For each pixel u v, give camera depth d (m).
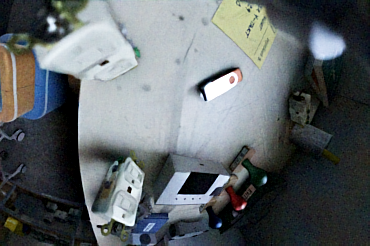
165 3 0.096
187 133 0.163
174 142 0.163
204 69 0.135
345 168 0.161
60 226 0.850
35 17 0.396
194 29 0.114
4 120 0.179
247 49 0.137
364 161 0.112
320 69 0.153
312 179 0.248
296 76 0.187
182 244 0.269
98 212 0.076
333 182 0.182
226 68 0.141
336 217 0.128
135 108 0.131
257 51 0.141
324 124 0.256
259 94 0.173
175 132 0.157
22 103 0.234
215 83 0.133
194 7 0.104
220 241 0.304
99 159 0.143
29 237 0.464
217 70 0.139
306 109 0.170
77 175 0.949
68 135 0.790
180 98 0.141
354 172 0.132
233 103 0.165
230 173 0.236
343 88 0.203
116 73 0.091
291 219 0.253
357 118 0.154
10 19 0.293
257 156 0.244
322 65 0.144
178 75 0.130
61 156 0.831
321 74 0.161
